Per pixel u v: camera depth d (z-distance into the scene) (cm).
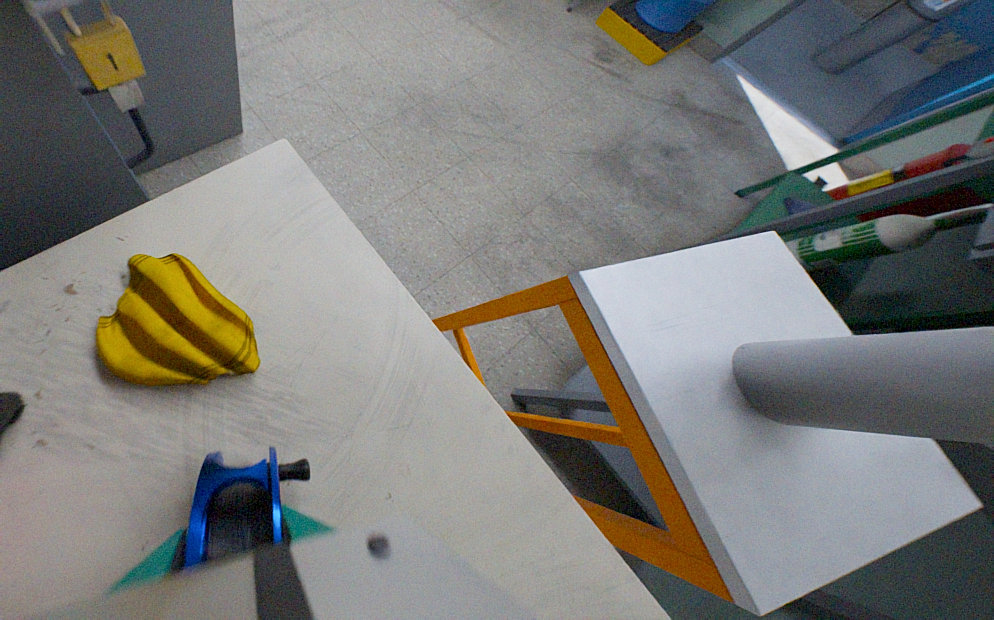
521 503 22.2
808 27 224.2
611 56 188.4
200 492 13.8
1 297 22.9
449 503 21.7
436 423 23.3
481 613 5.5
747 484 30.5
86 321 23.0
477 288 128.2
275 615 5.7
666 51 180.1
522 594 20.4
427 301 124.0
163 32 88.0
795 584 28.1
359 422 22.8
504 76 172.3
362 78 160.1
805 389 29.6
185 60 98.2
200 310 20.4
